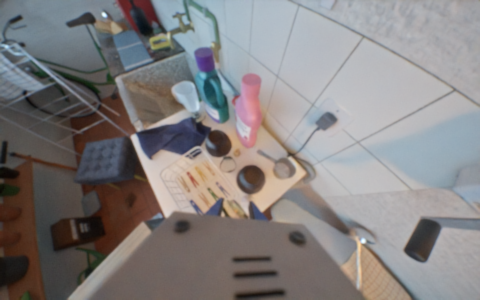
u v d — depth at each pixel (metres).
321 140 0.359
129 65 0.767
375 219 0.356
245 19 0.333
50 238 0.834
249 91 0.270
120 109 1.731
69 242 0.842
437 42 0.133
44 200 0.926
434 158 0.187
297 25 0.243
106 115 1.680
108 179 0.972
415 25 0.139
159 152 0.472
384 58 0.175
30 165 0.808
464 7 0.106
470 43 0.115
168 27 0.915
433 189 0.211
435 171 0.194
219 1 0.368
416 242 0.161
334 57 0.225
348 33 0.191
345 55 0.211
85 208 1.162
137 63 0.777
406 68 0.163
